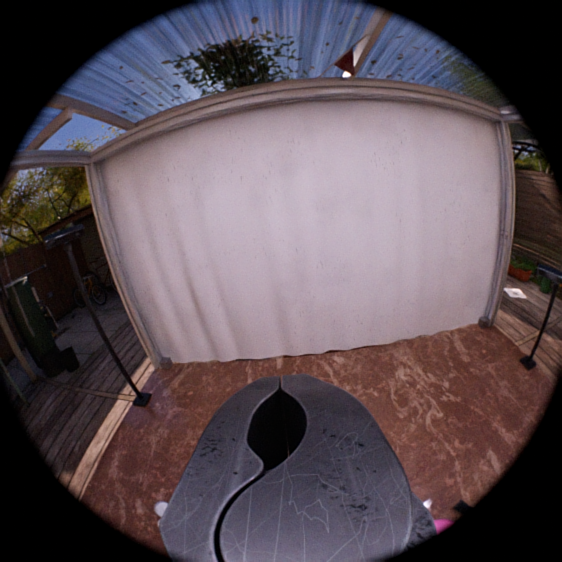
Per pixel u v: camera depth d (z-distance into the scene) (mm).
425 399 513
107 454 431
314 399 86
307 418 72
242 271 692
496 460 255
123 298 693
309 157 557
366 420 65
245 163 568
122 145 493
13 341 1423
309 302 721
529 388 369
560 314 1272
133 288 732
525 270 2174
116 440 486
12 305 1372
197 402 646
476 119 442
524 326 1443
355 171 561
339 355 772
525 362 451
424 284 689
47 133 717
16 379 1589
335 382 658
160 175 578
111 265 645
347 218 616
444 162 523
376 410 529
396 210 595
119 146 494
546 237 2067
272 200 604
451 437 379
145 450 468
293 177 574
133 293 720
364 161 546
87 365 2026
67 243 433
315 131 523
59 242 413
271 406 96
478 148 487
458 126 467
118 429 528
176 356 842
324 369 720
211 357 843
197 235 652
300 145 542
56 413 1275
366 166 551
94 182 533
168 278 706
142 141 521
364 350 770
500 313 1762
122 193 592
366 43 759
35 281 2956
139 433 523
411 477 329
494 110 375
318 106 494
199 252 672
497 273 629
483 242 613
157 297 733
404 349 726
